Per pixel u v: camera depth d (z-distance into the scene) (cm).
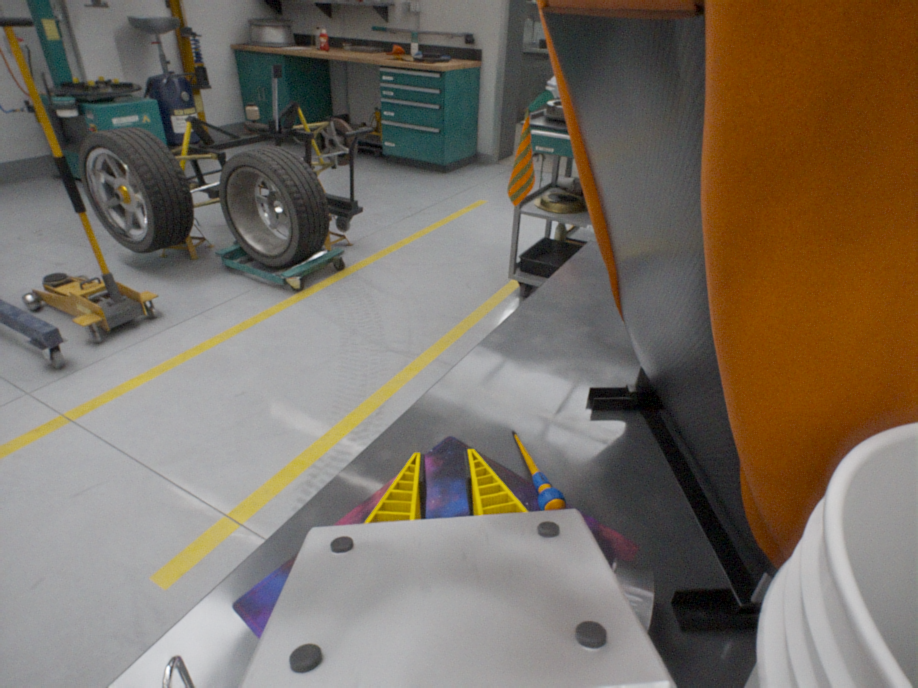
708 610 60.9
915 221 30.1
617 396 94.0
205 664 54.0
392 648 10.6
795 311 33.5
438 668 10.0
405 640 10.8
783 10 22.8
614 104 46.5
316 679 9.9
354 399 214.7
